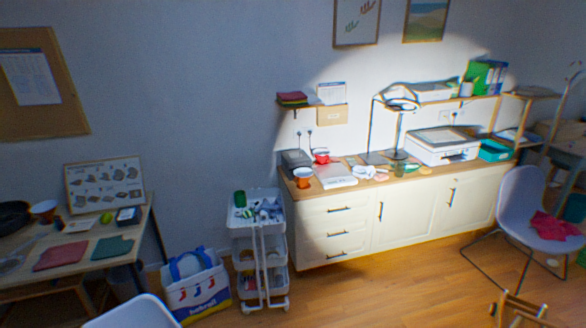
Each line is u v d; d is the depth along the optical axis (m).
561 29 2.482
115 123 1.864
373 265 2.431
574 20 2.477
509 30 2.349
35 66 1.619
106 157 1.941
